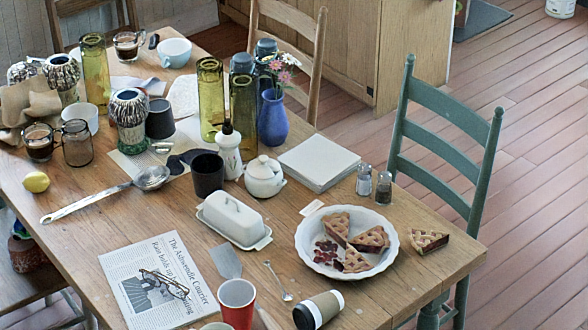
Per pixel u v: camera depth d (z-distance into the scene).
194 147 2.344
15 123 2.352
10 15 3.735
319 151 2.279
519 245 3.056
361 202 2.142
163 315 1.816
